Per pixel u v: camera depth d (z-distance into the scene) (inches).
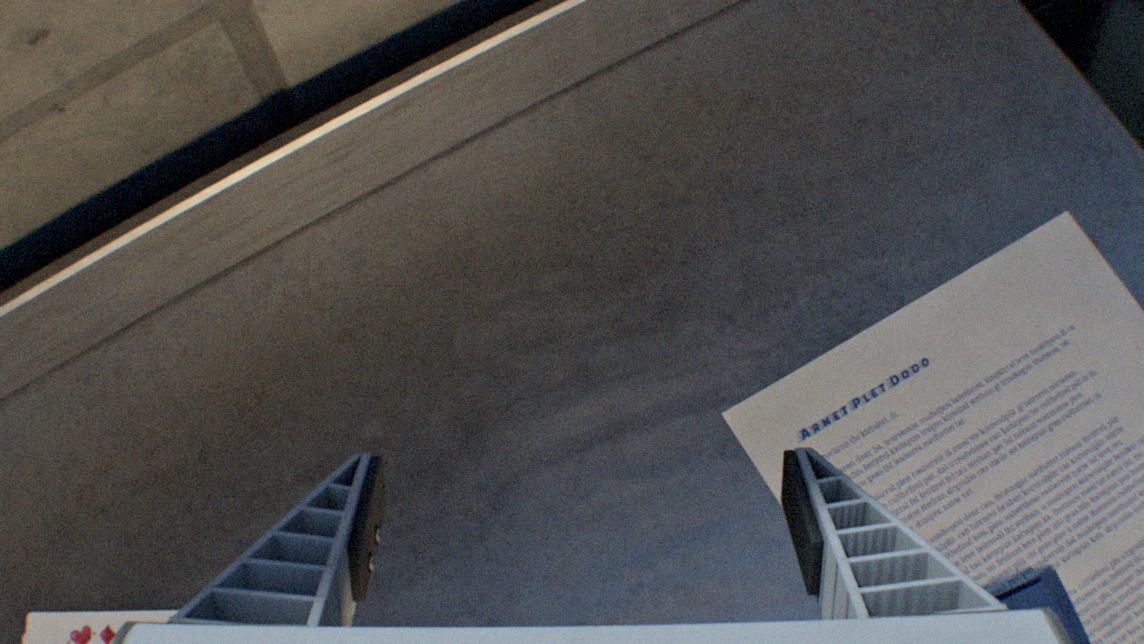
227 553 25.25
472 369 26.37
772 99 28.26
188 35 23.83
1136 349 25.71
